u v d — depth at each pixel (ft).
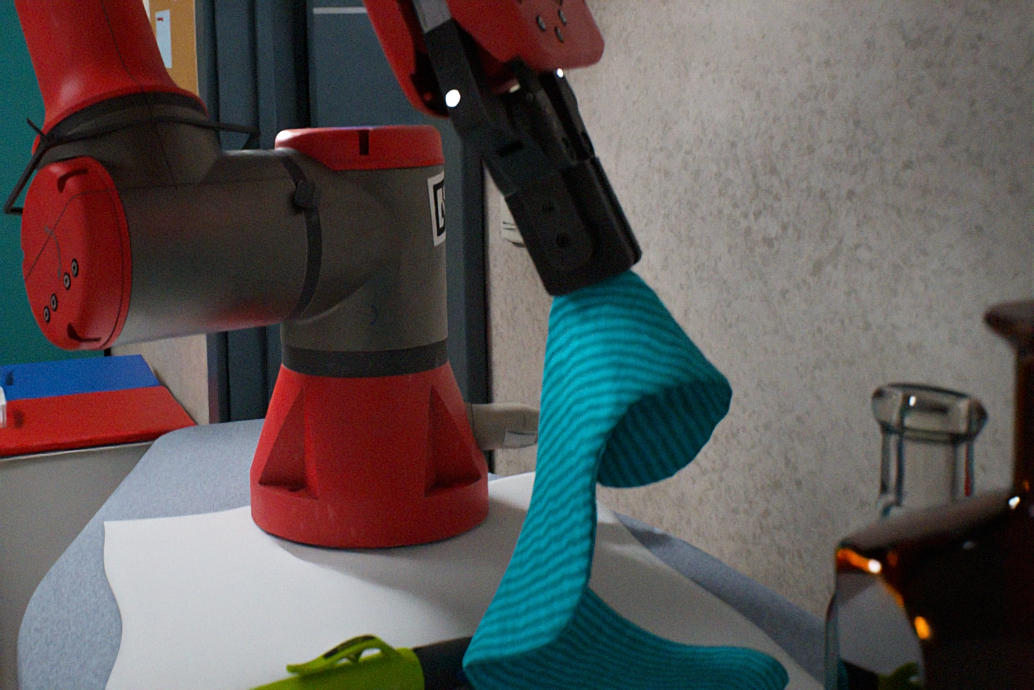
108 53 2.124
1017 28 1.684
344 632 1.814
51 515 6.735
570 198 1.460
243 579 2.029
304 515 2.155
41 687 1.700
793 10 2.091
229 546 2.180
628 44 2.579
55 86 2.133
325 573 2.040
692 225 2.393
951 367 1.817
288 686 1.522
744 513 2.296
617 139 2.638
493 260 3.268
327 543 2.139
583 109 2.770
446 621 1.841
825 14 2.019
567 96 1.550
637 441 1.536
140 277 1.919
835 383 2.043
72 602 1.975
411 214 2.174
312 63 6.439
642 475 1.547
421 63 1.515
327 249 2.089
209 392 6.754
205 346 7.125
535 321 3.053
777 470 2.198
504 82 1.479
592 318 1.482
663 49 2.458
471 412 2.293
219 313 2.034
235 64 6.423
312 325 2.193
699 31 2.342
